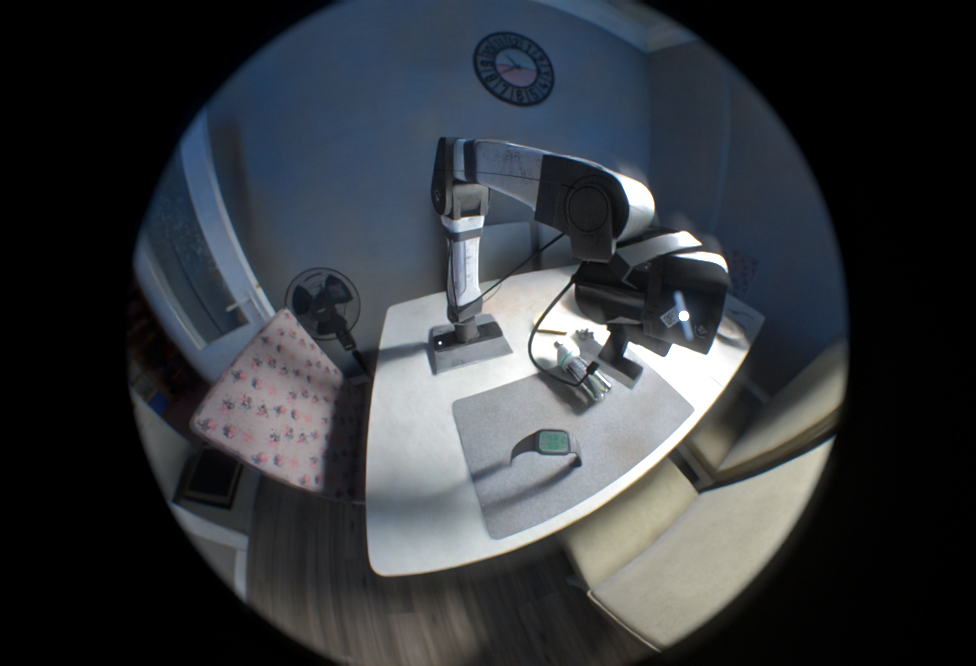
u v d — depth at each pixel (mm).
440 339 563
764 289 667
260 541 406
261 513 545
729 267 760
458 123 744
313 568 413
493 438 338
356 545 568
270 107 325
